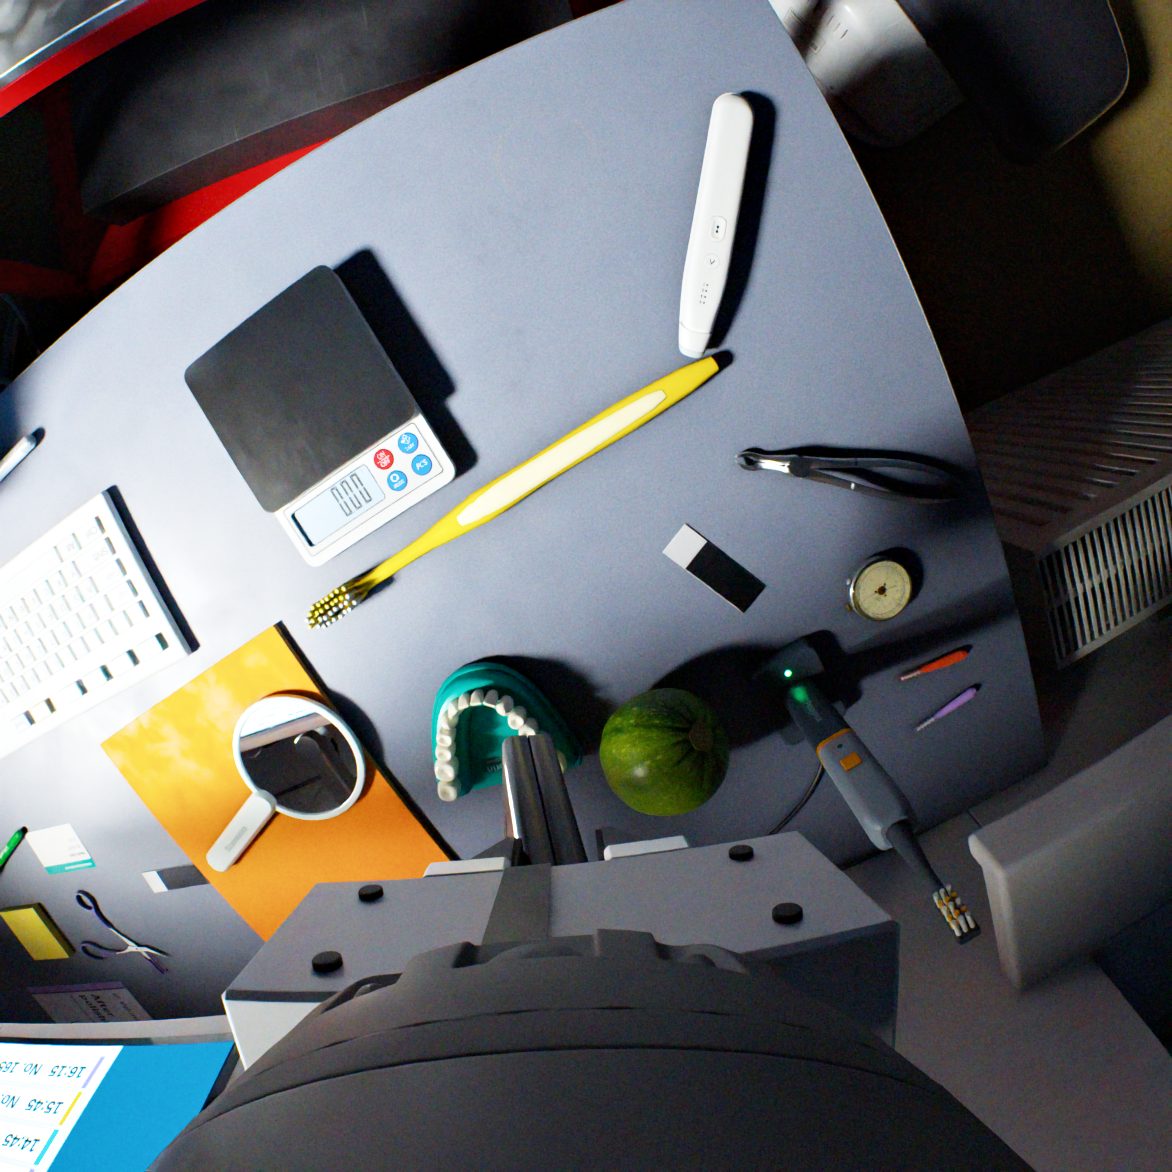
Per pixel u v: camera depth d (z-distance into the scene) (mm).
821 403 435
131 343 416
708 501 453
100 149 724
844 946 105
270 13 681
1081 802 329
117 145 724
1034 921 332
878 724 502
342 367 404
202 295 409
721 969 62
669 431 440
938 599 473
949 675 491
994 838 346
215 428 412
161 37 679
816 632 480
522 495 438
